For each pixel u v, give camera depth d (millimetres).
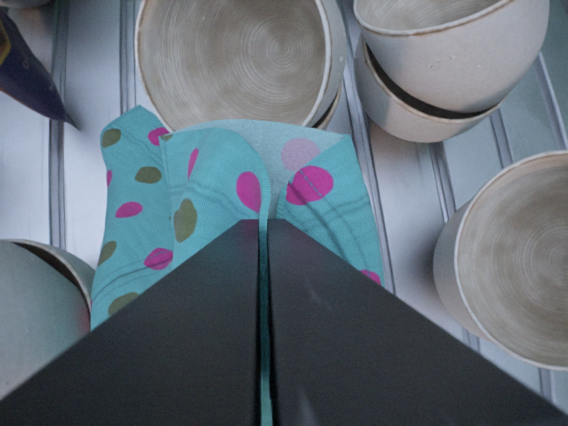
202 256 79
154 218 195
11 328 121
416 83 171
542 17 145
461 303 180
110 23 266
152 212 199
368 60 193
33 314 130
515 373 234
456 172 257
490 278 187
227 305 56
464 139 261
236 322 51
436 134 205
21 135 248
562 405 231
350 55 273
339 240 119
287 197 134
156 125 241
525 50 149
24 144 247
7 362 118
